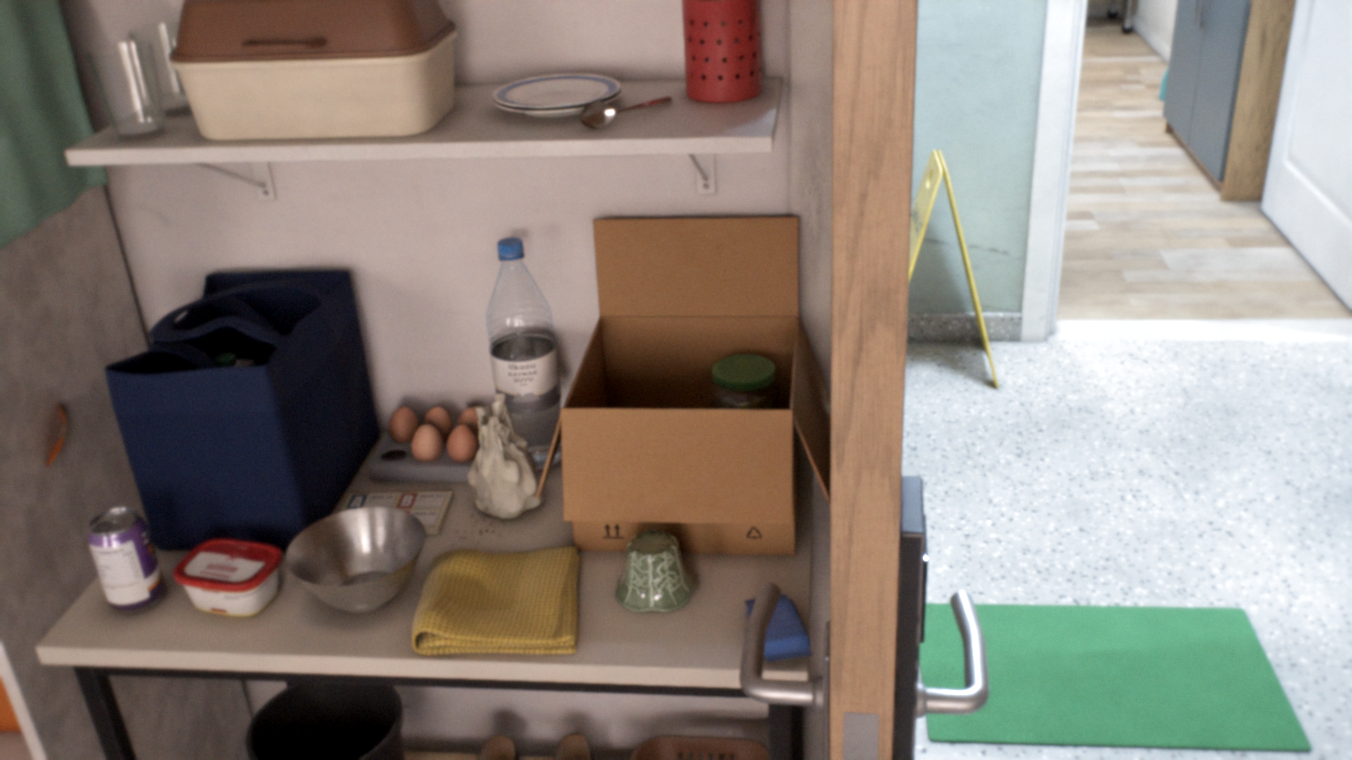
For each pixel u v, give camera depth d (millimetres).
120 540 1416
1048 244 3494
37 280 1549
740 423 1416
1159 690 2308
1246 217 4432
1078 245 4281
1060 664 2386
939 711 840
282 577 1514
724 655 1342
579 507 1453
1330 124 3860
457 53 1567
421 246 1697
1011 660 2403
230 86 1367
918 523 756
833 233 639
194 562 1461
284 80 1357
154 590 1463
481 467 1565
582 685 1384
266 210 1697
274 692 2118
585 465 1445
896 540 720
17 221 1394
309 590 1487
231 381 1450
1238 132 4467
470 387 1793
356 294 1743
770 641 1322
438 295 1729
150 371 1583
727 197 1616
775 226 1598
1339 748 2165
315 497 1577
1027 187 3436
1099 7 7441
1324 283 3895
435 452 1690
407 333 1763
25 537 1528
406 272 1718
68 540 1615
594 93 1454
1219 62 4552
